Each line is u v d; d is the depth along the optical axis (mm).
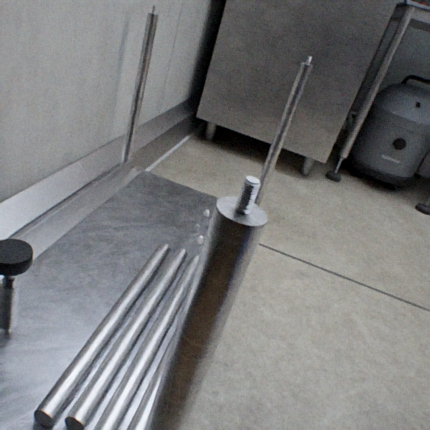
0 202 739
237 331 833
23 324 556
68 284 645
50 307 595
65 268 674
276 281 1024
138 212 890
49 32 699
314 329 905
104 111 1015
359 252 1284
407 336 975
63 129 859
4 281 491
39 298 604
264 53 1535
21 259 468
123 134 1191
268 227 1262
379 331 962
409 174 1855
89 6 787
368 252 1301
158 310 649
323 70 1504
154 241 811
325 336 894
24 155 759
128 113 1170
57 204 848
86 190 831
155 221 877
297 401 723
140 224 851
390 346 926
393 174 1830
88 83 890
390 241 1420
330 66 1492
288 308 944
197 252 819
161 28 1177
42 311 584
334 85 1514
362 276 1161
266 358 791
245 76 1588
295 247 1200
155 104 1368
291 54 1511
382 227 1507
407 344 949
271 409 694
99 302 629
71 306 607
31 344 533
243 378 735
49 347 536
